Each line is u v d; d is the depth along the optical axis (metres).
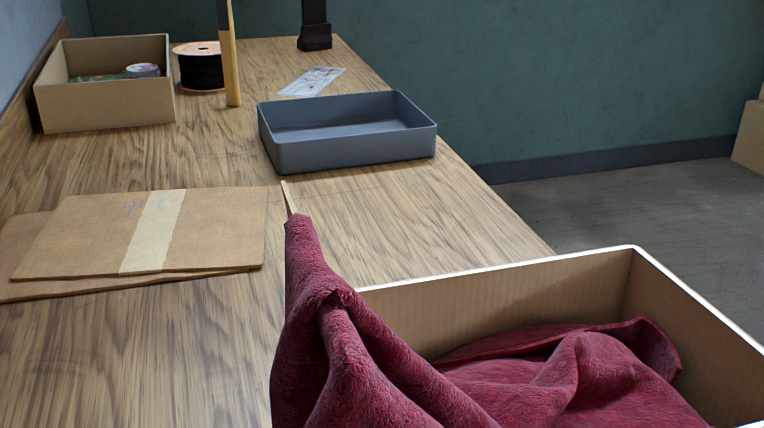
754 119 3.061
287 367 0.348
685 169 3.122
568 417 0.477
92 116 1.156
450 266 0.781
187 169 1.020
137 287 0.738
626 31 2.793
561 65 2.778
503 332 0.581
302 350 0.338
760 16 2.955
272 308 0.705
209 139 1.131
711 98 3.088
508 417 0.429
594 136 2.995
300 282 0.354
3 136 0.974
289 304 0.373
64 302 0.712
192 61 1.339
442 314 0.561
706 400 0.523
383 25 2.481
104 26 2.210
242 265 0.764
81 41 1.404
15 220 0.864
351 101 1.188
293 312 0.335
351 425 0.294
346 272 0.768
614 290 0.608
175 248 0.793
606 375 0.489
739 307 2.151
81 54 1.415
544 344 0.558
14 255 0.786
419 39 2.547
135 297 0.721
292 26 2.387
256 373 0.615
